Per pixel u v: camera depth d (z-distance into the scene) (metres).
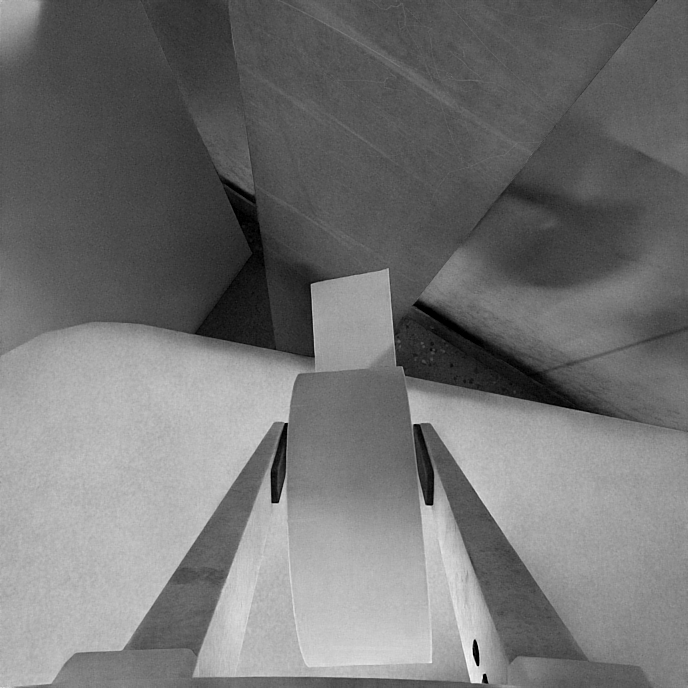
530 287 0.946
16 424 0.447
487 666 0.092
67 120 0.689
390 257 0.399
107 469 0.447
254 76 0.302
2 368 0.457
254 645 0.434
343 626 0.155
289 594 0.442
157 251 0.986
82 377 0.458
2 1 0.568
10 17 0.580
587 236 0.751
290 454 0.159
